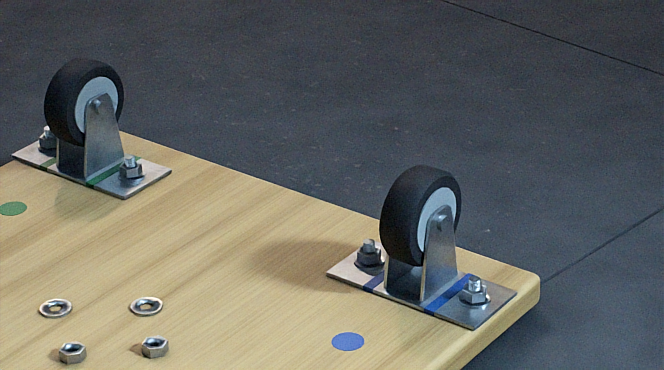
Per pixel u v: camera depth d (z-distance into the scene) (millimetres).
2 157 1030
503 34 1178
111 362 794
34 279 862
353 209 963
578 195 972
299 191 983
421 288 828
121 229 905
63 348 796
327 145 1034
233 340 808
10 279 862
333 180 994
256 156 1024
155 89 1111
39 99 1101
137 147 990
